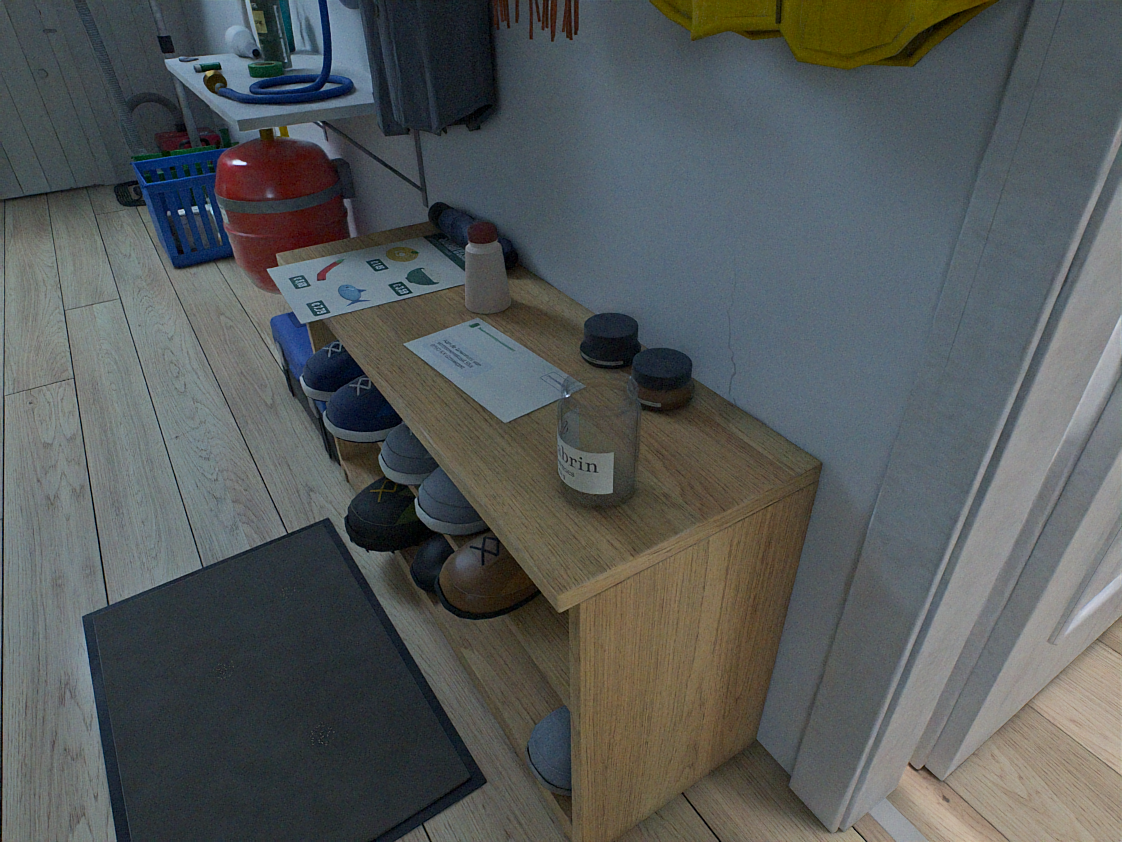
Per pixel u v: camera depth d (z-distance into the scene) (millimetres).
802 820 867
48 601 1166
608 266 891
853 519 678
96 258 2367
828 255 605
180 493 1384
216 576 1197
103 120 2934
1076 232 432
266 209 1528
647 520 620
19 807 894
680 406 755
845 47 455
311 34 1596
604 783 759
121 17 2810
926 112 496
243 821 870
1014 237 460
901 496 603
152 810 882
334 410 1050
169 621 1121
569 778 816
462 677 1038
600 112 805
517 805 887
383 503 1143
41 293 2147
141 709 996
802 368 671
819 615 764
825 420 667
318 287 1022
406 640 1092
